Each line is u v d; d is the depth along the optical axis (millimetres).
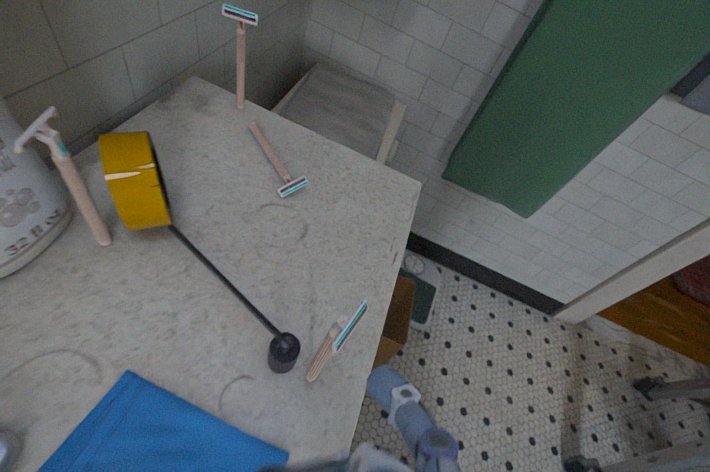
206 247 381
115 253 346
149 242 363
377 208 499
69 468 247
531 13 832
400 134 1169
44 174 298
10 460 235
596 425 1341
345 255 434
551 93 828
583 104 831
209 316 340
